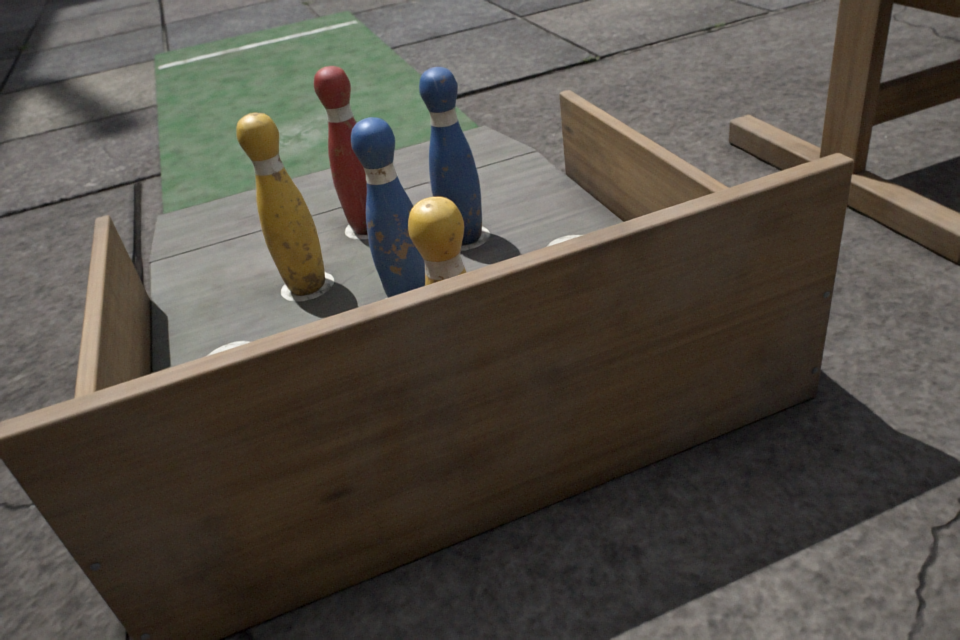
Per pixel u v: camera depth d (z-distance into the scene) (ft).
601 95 5.012
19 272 4.028
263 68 6.525
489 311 1.830
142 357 2.831
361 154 2.599
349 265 3.333
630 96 4.926
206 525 1.845
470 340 1.853
